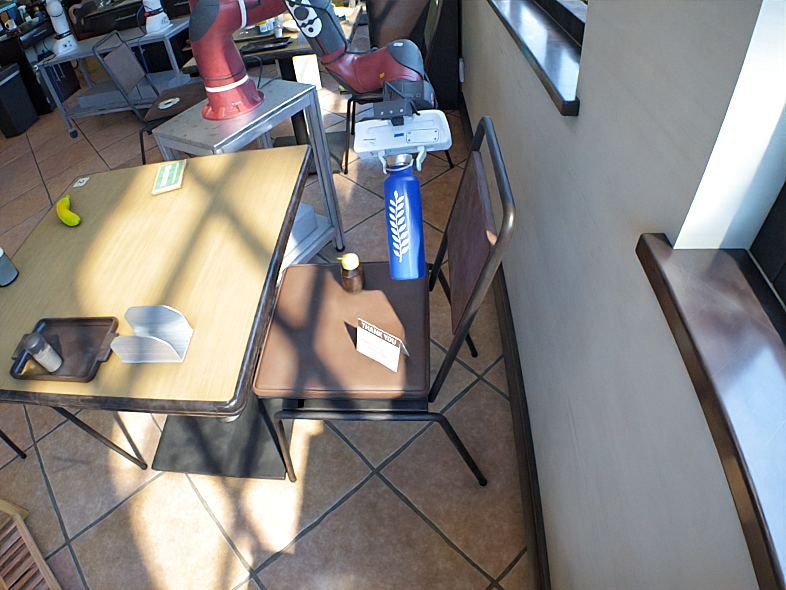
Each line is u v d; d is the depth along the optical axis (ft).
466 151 7.857
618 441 1.955
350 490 4.076
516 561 3.512
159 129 4.290
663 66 1.367
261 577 3.561
